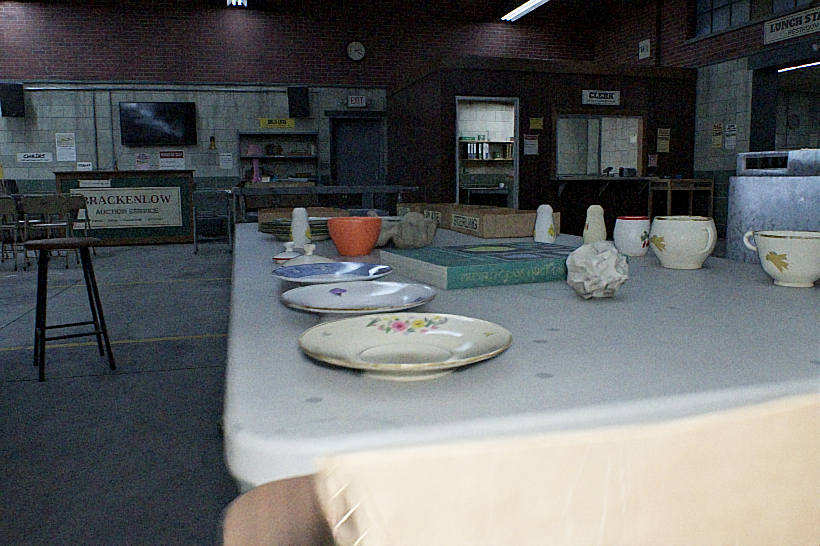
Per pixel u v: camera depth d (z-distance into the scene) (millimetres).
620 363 428
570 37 12455
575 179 8977
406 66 11689
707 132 9502
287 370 422
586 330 525
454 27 11828
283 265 890
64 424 2280
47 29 10086
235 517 234
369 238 1074
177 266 6769
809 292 683
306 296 615
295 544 216
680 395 364
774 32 8260
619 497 132
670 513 136
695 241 857
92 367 3008
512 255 831
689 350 458
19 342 3500
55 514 1642
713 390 370
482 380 396
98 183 8998
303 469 306
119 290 5246
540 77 8996
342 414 340
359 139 11894
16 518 1618
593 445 128
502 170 12437
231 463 325
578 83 9160
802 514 148
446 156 8786
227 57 10866
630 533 134
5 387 2703
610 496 131
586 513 130
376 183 12084
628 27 11449
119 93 10495
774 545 146
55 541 1514
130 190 9115
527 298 672
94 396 2589
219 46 10808
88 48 10280
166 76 10655
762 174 2352
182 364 3055
